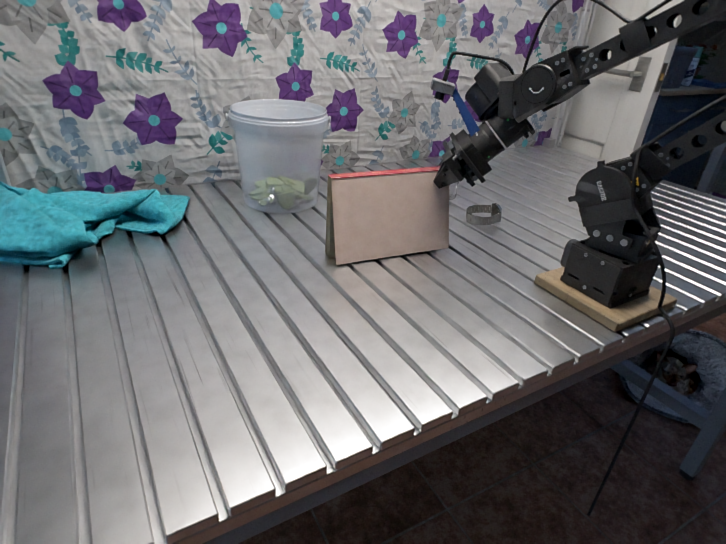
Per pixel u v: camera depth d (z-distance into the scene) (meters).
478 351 0.601
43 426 0.458
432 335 0.625
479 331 0.639
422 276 0.762
